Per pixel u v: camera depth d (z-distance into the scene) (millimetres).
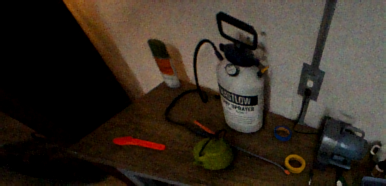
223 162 717
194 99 908
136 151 673
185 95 900
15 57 637
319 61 815
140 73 980
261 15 716
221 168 735
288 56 834
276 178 833
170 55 883
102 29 818
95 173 1259
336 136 837
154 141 719
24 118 720
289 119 1092
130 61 929
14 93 601
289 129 1010
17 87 659
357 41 756
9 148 1065
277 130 993
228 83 681
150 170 656
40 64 698
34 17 653
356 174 1046
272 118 1042
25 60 660
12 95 603
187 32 793
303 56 826
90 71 856
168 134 756
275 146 936
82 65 821
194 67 709
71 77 796
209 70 927
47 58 711
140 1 718
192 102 893
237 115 803
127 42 853
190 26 773
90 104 893
